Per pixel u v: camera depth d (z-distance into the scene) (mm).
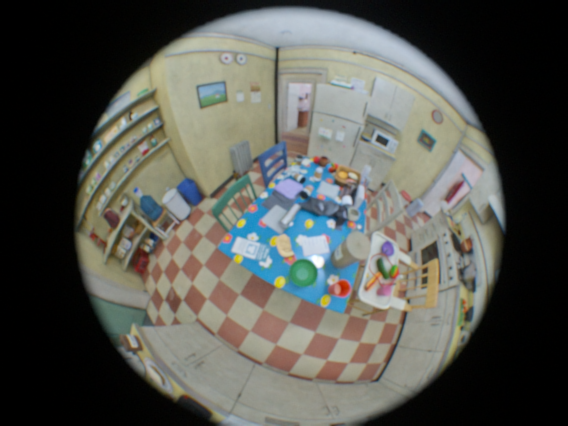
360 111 982
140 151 619
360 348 709
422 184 1574
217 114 1081
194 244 1356
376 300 461
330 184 938
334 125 1332
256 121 1823
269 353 734
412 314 682
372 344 707
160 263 1100
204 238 1421
